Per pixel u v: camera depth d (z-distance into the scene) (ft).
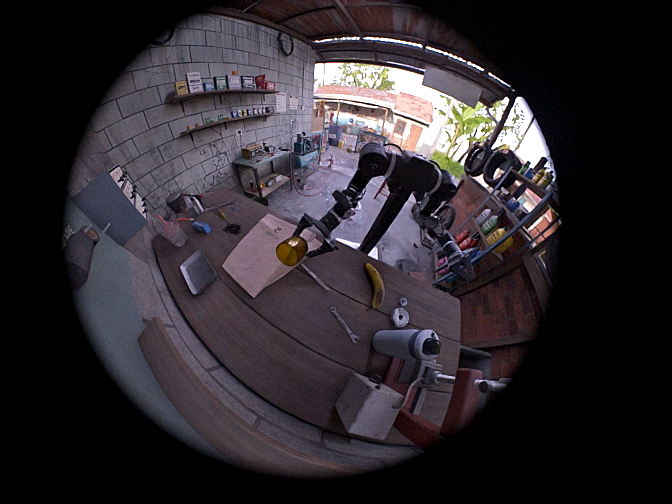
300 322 1.116
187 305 1.026
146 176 2.026
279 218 2.028
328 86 24.127
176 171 2.870
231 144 4.243
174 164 2.702
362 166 1.275
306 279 1.424
